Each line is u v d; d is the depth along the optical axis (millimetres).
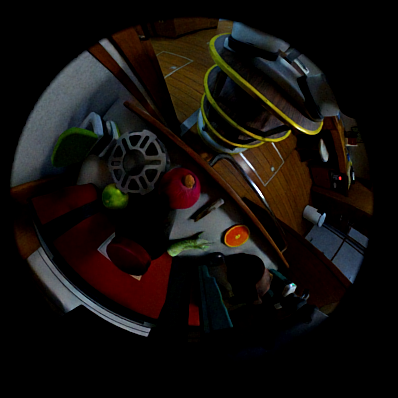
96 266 99
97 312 114
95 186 214
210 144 845
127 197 204
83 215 138
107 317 125
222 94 325
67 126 93
